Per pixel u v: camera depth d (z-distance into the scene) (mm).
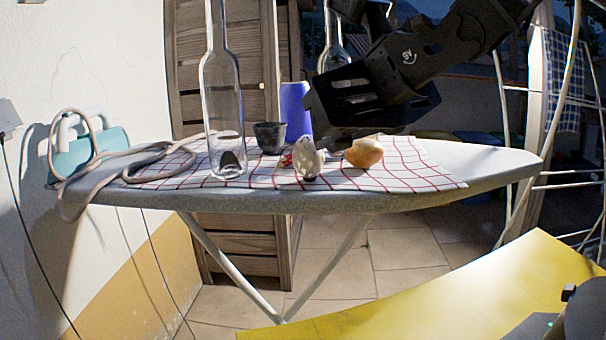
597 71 1875
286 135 599
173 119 1194
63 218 391
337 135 254
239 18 1043
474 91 2282
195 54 1103
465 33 149
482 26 139
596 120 1664
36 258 425
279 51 1918
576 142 2221
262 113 1150
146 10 934
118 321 748
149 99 1031
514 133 2135
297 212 379
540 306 192
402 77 211
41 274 475
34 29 434
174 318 1118
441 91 2328
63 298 534
